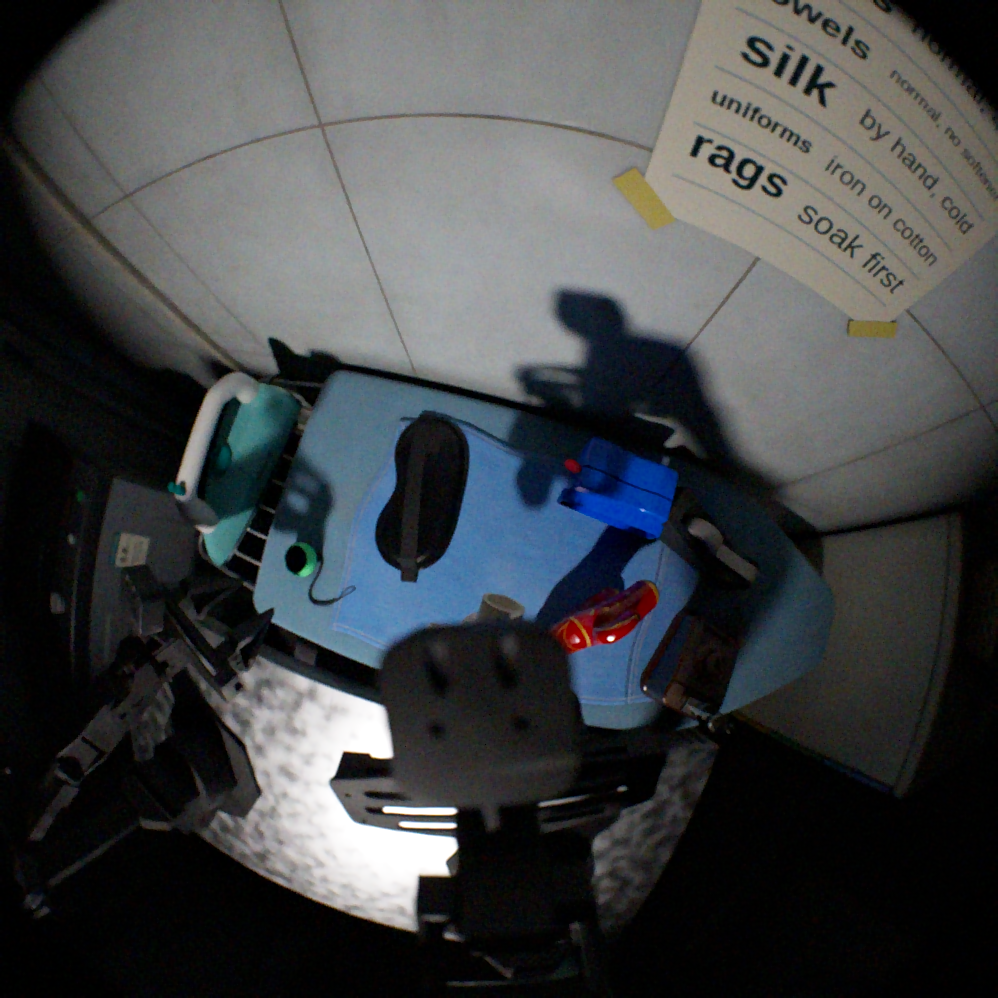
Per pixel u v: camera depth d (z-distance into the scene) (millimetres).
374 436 471
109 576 453
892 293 114
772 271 166
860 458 297
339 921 864
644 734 138
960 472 187
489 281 280
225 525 417
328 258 280
